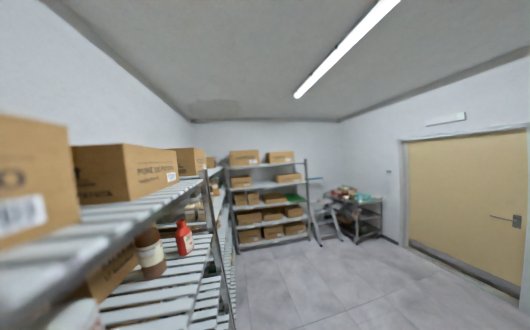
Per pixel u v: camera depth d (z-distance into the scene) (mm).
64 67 490
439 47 849
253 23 667
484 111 1056
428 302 1069
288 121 2711
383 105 1939
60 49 474
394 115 1813
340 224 2423
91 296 322
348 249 1938
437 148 1476
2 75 334
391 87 1468
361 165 2492
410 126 1642
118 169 318
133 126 911
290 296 1276
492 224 1112
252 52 889
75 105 535
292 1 561
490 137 1094
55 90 462
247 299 1268
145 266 422
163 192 429
